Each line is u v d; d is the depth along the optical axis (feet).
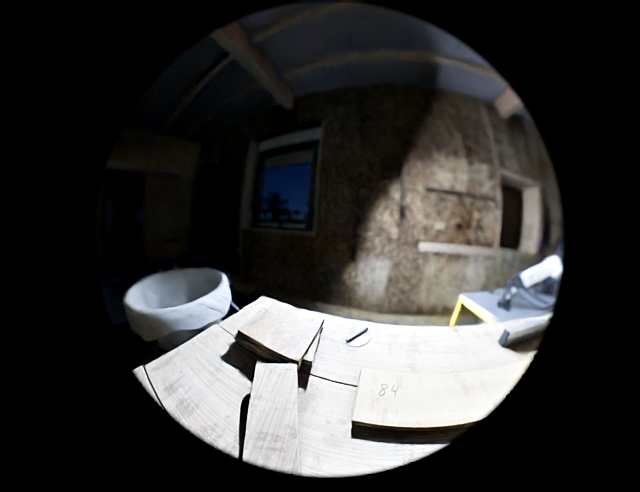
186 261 7.536
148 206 4.827
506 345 0.448
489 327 0.729
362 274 4.914
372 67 3.195
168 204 6.282
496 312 0.976
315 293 5.526
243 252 6.401
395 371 0.610
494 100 2.167
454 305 3.820
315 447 0.210
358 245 4.984
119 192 4.846
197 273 1.641
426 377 0.478
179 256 7.446
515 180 2.698
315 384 0.548
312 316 1.027
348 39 2.068
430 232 4.089
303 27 1.602
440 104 3.334
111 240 4.640
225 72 2.729
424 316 4.295
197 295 1.586
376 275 4.748
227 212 6.906
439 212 3.967
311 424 0.316
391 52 2.208
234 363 0.571
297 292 5.833
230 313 3.930
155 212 5.387
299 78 3.982
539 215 2.145
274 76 3.359
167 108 3.007
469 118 2.976
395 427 0.258
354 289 5.019
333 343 0.900
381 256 4.716
